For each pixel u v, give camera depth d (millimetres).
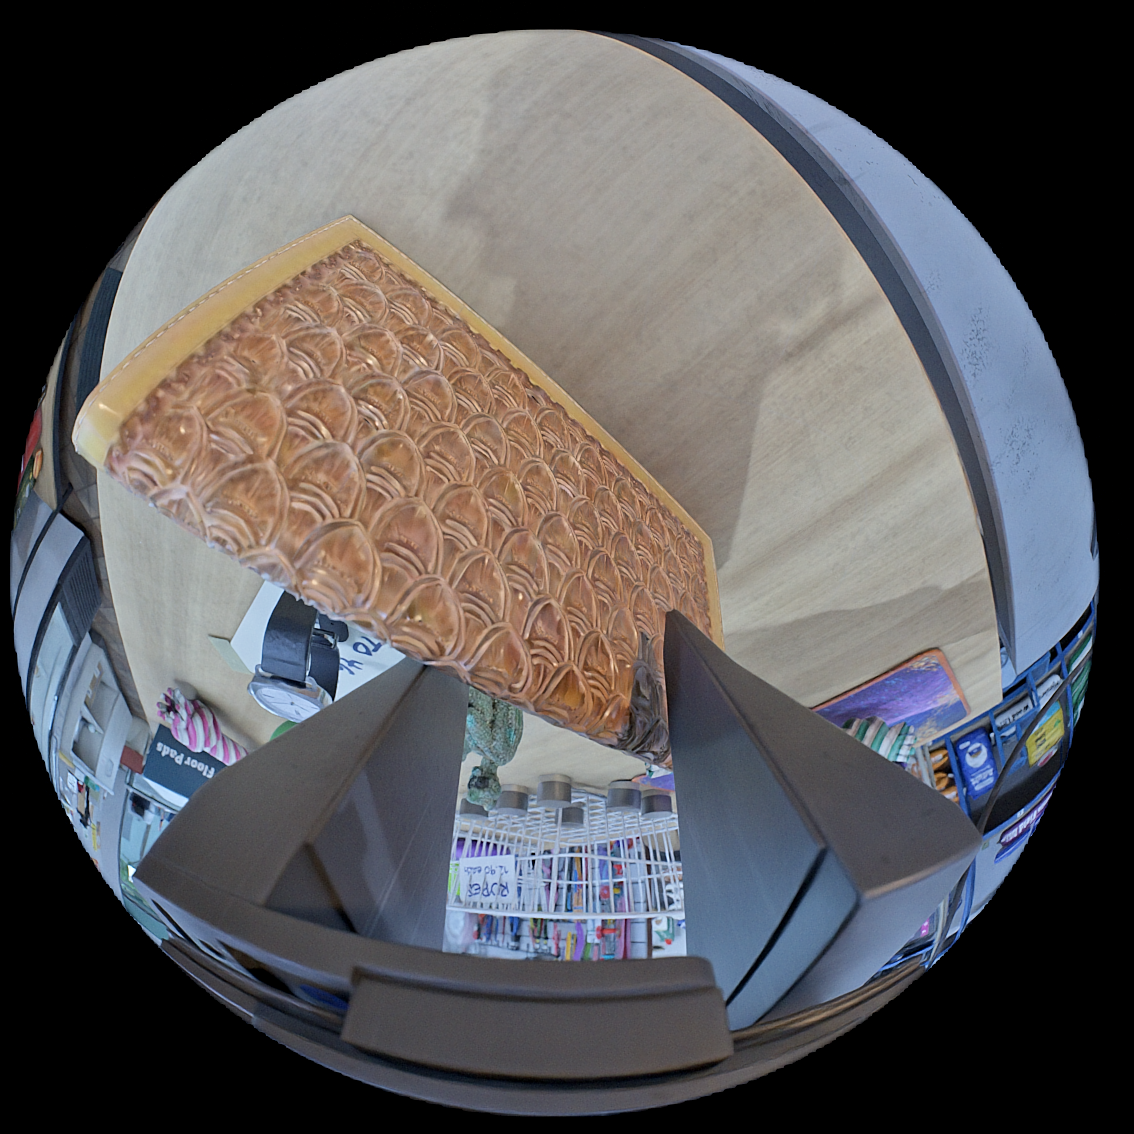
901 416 127
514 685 79
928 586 191
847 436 136
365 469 71
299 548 58
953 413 167
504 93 68
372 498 70
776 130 90
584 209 93
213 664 284
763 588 197
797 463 146
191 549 191
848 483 150
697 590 146
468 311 111
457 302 109
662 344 120
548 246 101
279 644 159
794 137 83
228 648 259
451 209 93
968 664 254
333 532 62
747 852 53
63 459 984
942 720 326
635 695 101
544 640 87
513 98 69
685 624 94
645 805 423
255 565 56
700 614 142
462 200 91
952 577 185
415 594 69
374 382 79
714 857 65
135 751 2904
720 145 75
